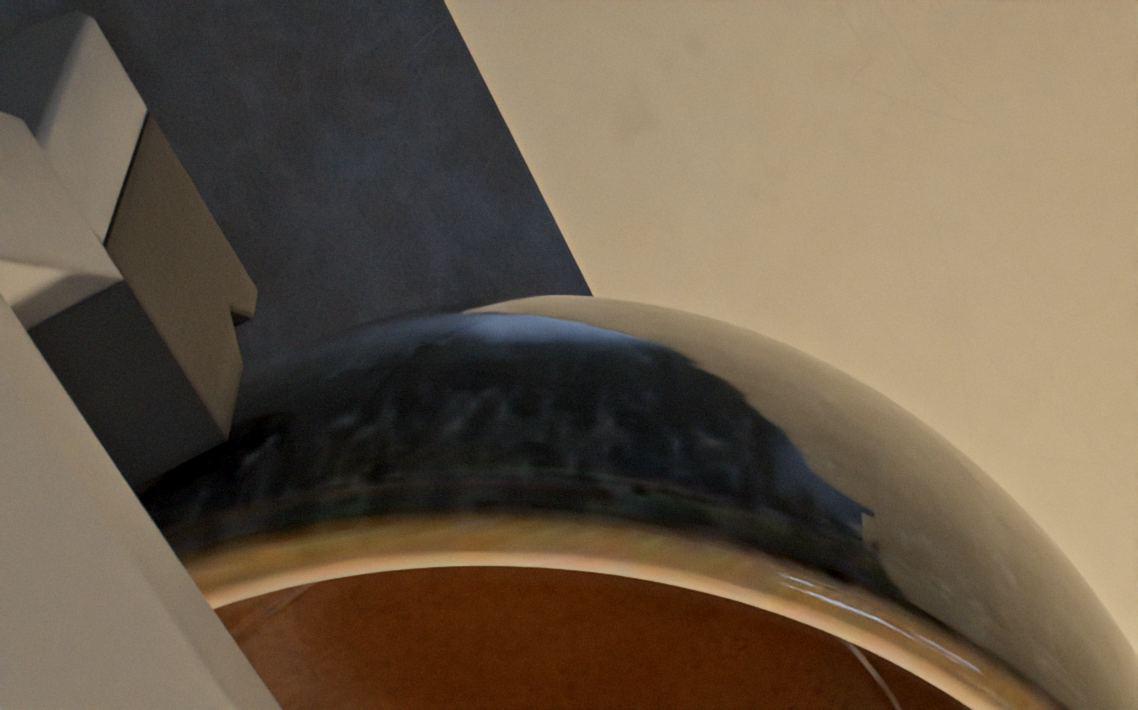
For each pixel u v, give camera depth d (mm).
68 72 114
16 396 70
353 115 1187
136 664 70
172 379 112
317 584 136
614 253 242
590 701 138
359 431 113
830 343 235
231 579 107
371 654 138
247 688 78
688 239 238
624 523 106
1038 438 229
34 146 106
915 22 221
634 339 124
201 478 113
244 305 122
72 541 70
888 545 110
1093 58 215
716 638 137
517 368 118
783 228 234
